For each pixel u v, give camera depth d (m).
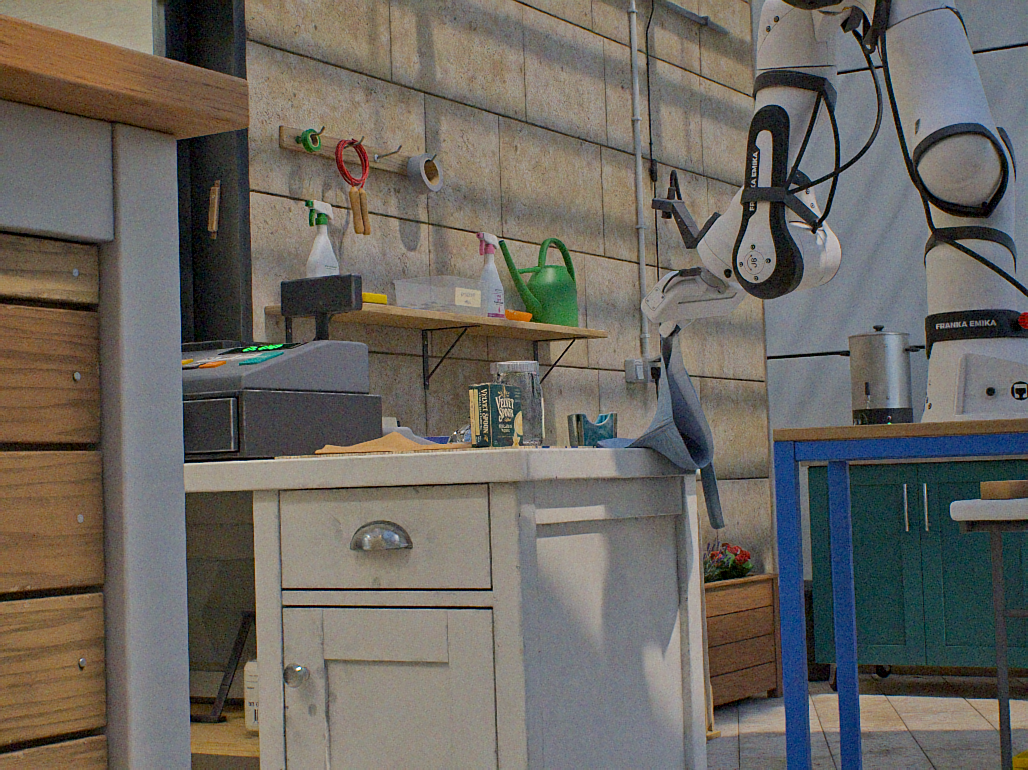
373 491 2.475
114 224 1.200
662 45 6.893
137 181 1.215
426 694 2.429
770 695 6.607
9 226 1.121
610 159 6.470
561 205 6.144
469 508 2.393
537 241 5.990
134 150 1.214
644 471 2.621
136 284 1.209
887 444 2.163
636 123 6.622
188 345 2.990
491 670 2.368
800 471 7.461
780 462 2.207
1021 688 6.643
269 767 2.551
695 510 2.805
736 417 7.279
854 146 7.383
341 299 2.897
